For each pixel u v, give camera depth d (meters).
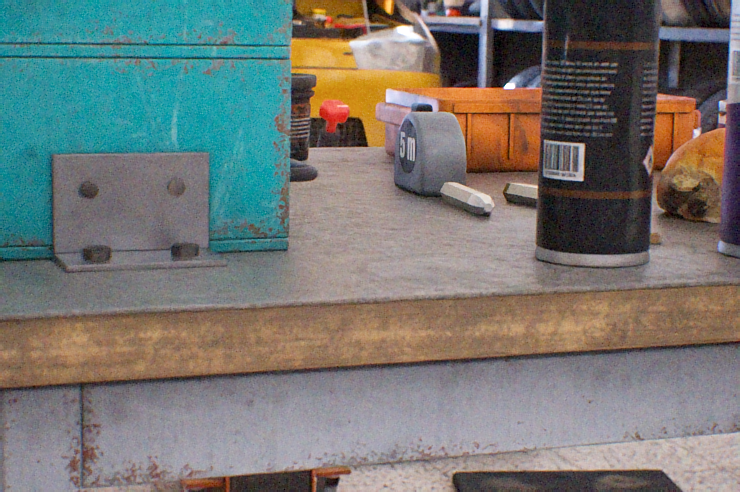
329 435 0.852
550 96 0.913
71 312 0.757
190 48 0.912
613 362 0.906
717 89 6.516
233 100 0.925
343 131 5.171
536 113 1.411
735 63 0.948
